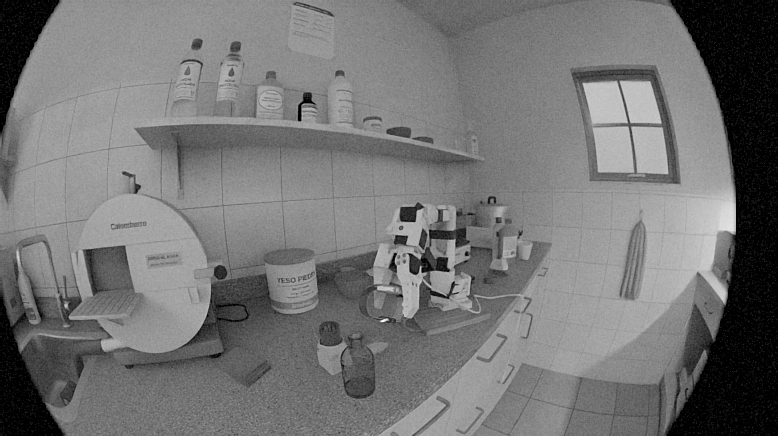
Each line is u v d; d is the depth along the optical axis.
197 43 0.430
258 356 0.383
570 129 0.926
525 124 1.157
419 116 1.186
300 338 0.464
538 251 0.968
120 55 0.317
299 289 0.582
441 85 1.333
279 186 0.741
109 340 0.206
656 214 0.506
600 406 0.473
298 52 0.745
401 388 0.306
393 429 0.289
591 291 0.862
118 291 0.233
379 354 0.405
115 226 0.228
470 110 1.453
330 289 0.758
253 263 0.692
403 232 0.358
